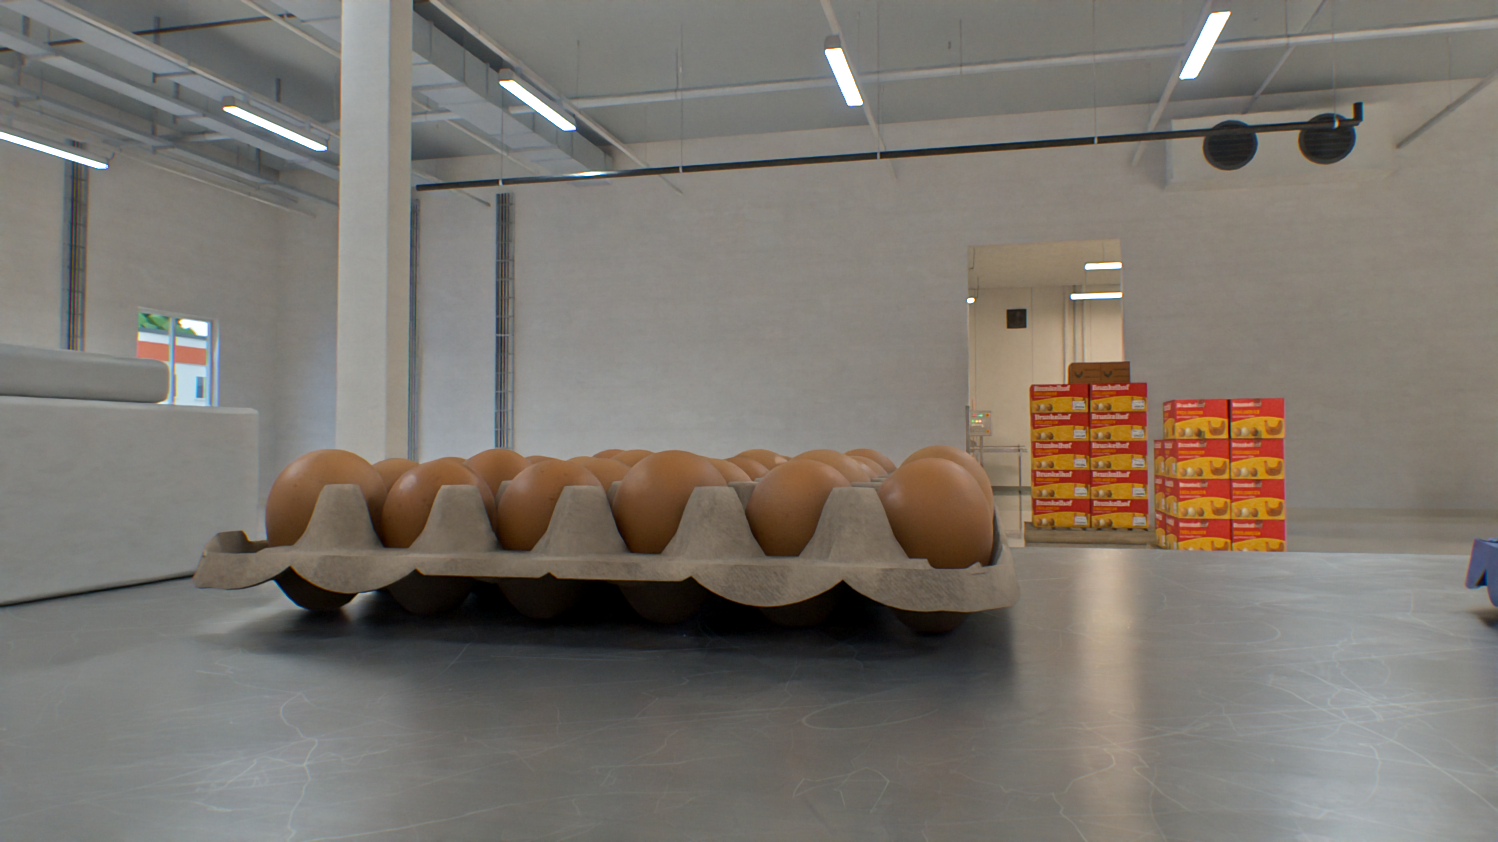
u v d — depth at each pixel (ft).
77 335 43.378
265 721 0.760
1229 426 22.575
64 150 40.236
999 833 0.536
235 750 0.687
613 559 1.090
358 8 20.592
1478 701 0.808
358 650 1.026
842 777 0.627
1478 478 41.783
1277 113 42.580
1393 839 0.526
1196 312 44.570
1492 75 34.585
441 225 53.460
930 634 1.103
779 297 49.016
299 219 55.519
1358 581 1.521
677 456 1.172
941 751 0.680
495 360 52.182
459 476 1.234
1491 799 0.585
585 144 47.678
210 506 1.657
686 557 1.065
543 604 1.186
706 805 0.579
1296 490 43.367
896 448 47.426
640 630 1.133
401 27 20.792
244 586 1.123
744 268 49.482
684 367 50.015
